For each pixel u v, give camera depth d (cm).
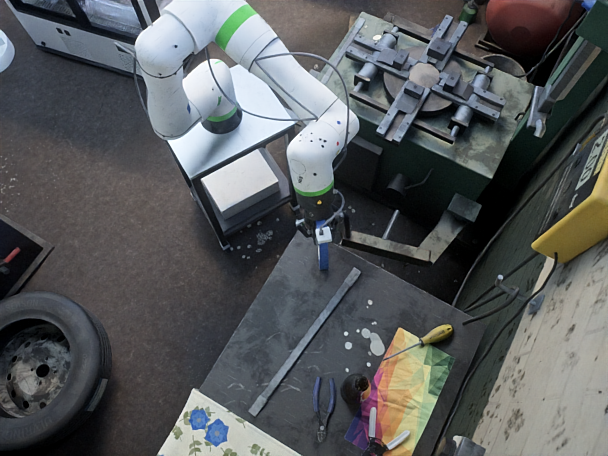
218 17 121.1
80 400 194.3
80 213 257.3
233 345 144.1
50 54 295.4
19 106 281.9
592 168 97.8
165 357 230.4
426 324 146.2
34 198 260.6
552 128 183.4
